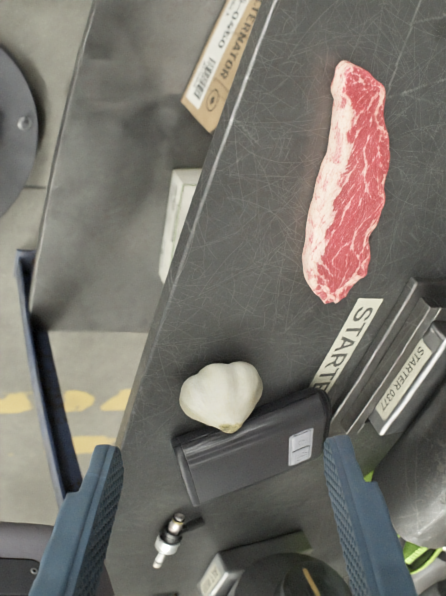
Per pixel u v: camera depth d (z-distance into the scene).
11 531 0.252
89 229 0.942
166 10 0.738
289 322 0.331
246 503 0.476
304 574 0.475
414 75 0.246
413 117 0.264
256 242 0.281
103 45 0.742
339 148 0.248
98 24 0.717
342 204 0.271
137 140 0.867
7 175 0.975
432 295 0.357
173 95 0.837
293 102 0.236
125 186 0.914
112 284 1.037
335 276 0.303
